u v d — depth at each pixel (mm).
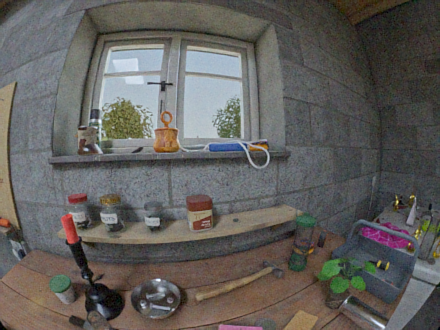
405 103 751
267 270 455
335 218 843
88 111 598
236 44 820
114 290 318
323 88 744
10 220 239
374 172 1050
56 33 296
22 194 303
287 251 582
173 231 446
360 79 931
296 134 683
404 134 816
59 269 291
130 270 437
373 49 919
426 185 574
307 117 704
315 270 426
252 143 705
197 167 552
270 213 581
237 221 523
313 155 727
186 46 752
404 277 183
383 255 329
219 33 759
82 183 422
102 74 620
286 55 654
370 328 100
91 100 606
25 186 313
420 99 573
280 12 638
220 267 513
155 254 515
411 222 452
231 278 450
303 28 698
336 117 787
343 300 222
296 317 234
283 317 262
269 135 795
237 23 665
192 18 614
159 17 568
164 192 520
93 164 435
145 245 503
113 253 461
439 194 417
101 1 348
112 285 336
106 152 647
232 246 613
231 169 592
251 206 628
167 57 726
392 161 967
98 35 550
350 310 184
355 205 937
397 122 878
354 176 894
